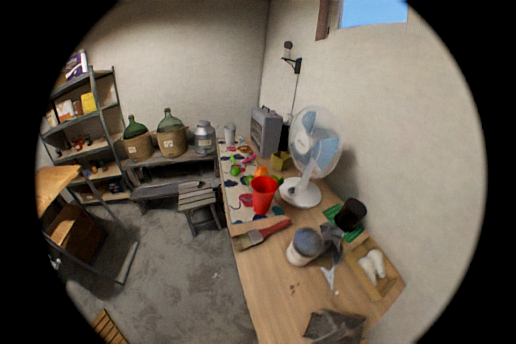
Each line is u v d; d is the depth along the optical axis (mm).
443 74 124
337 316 182
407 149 306
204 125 1233
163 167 1643
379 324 308
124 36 577
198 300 788
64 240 496
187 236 1238
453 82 106
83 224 735
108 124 1035
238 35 1025
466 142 118
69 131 748
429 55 136
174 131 1131
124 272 759
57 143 626
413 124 268
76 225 684
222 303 806
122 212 1259
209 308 755
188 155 1319
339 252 406
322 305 270
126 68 804
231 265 1081
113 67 711
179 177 1519
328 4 398
